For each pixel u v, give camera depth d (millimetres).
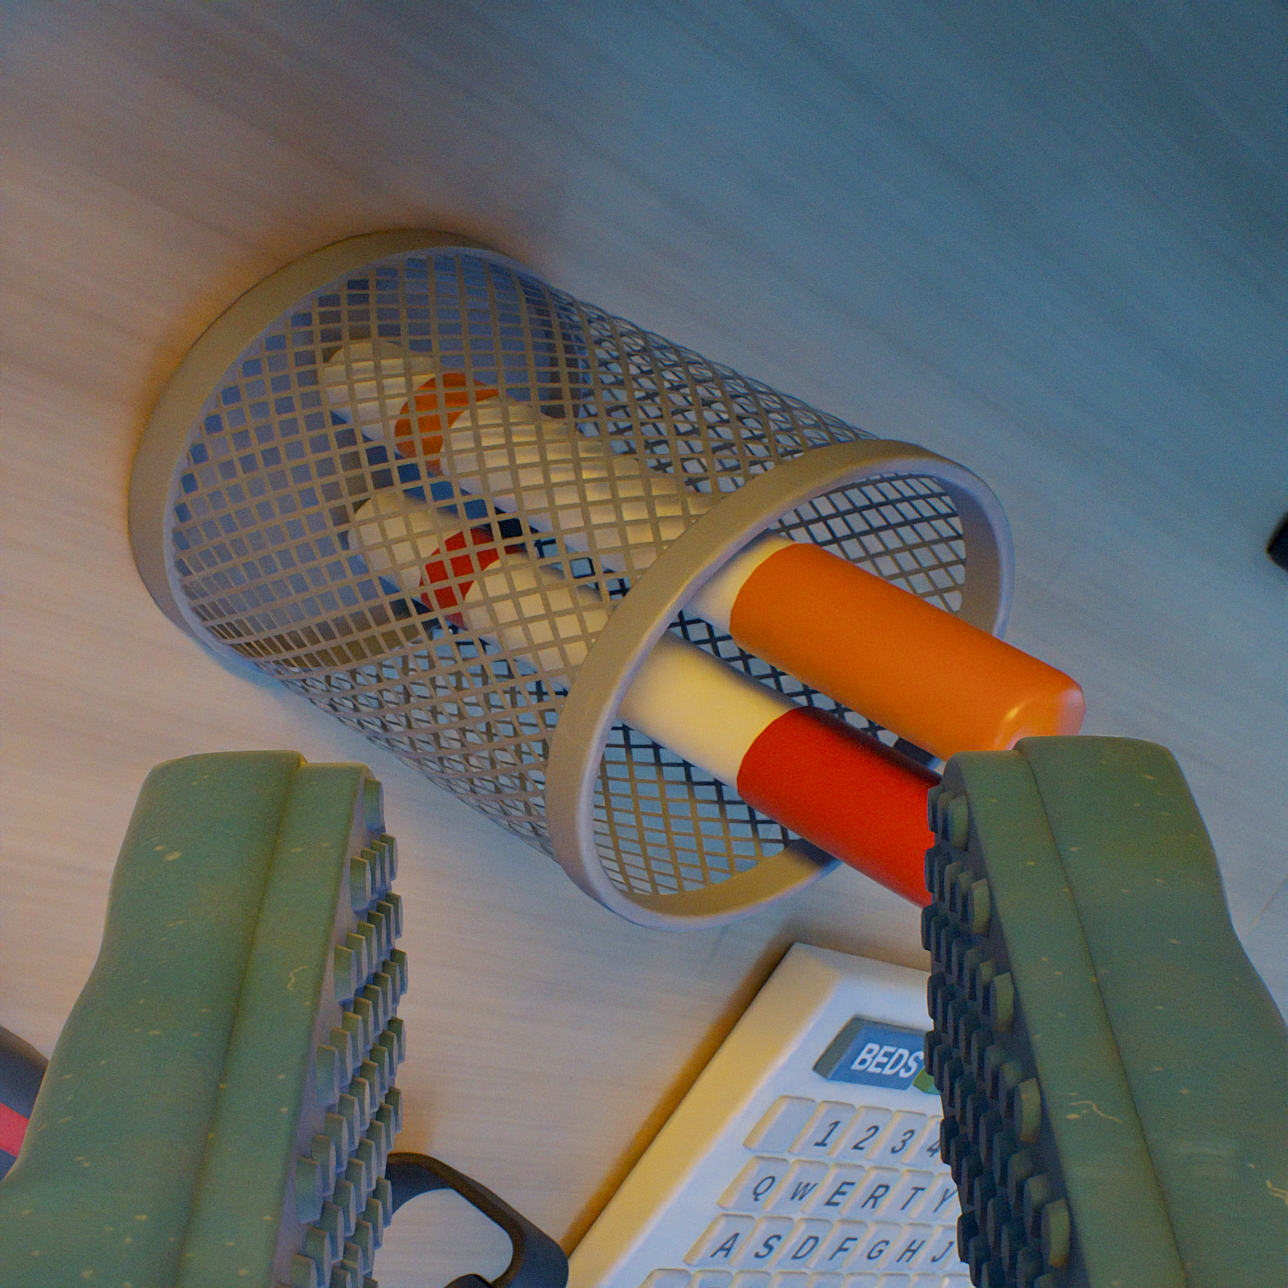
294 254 377
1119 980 108
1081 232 506
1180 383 564
